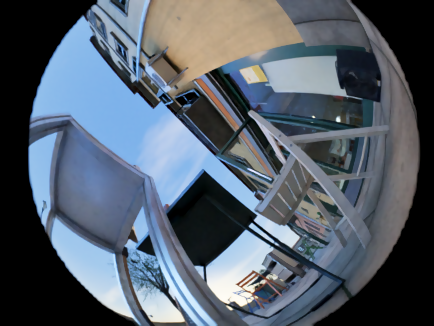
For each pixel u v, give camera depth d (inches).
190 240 26.46
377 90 12.58
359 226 7.08
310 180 28.52
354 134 14.03
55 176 6.93
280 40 28.67
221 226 30.37
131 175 14.60
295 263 57.23
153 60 68.44
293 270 54.51
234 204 30.68
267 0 17.26
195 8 29.93
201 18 34.56
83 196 11.30
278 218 25.13
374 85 13.64
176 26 43.94
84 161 11.27
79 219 10.37
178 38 52.50
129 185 15.88
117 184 14.80
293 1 12.98
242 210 32.81
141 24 43.59
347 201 10.01
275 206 22.70
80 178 10.95
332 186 12.47
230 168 333.99
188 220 25.04
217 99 109.13
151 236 8.33
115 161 13.11
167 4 29.71
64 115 7.00
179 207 23.40
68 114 8.11
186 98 172.15
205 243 29.14
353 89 20.15
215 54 51.80
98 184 12.97
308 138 19.88
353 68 14.09
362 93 19.11
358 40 9.45
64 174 8.81
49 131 3.87
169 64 83.88
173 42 57.54
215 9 28.04
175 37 52.61
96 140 12.12
